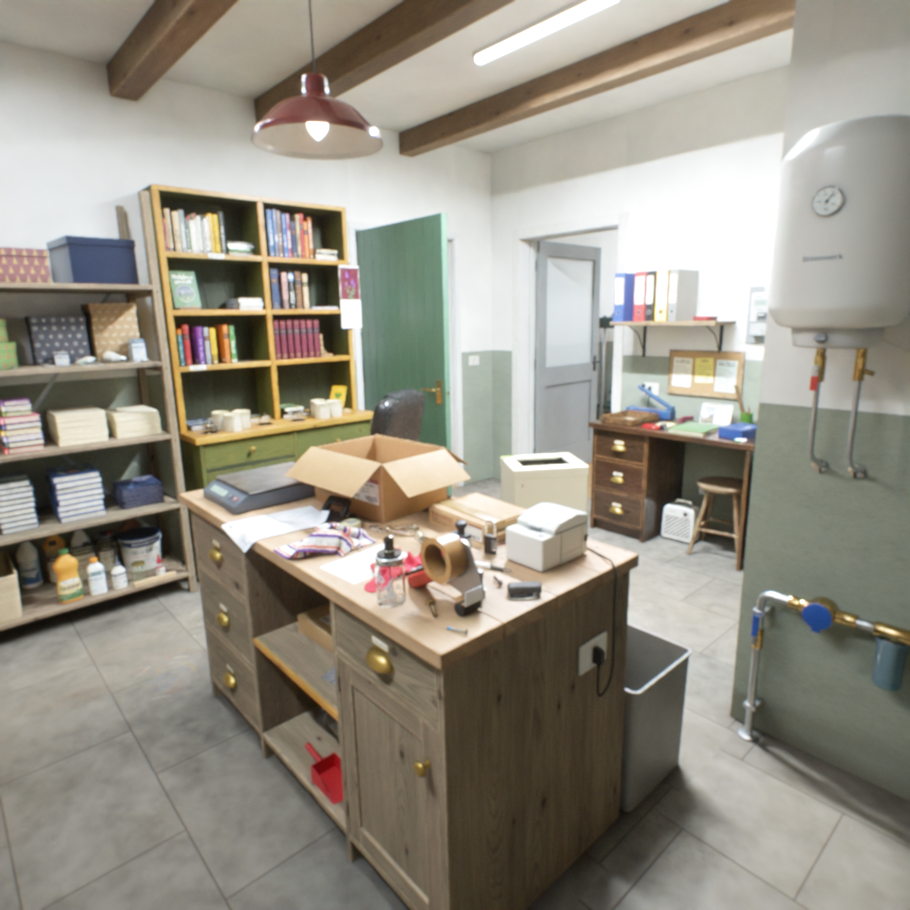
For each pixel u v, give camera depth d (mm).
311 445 3717
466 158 4808
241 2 2530
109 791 1923
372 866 1641
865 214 1401
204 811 1836
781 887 1557
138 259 3347
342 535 1625
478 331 5180
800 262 1507
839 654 1905
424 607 1315
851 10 1623
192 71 3217
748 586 2091
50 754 2094
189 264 3520
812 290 1492
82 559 3214
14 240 2968
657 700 1791
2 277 2661
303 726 2061
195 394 3654
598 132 4208
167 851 1700
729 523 3778
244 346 3813
